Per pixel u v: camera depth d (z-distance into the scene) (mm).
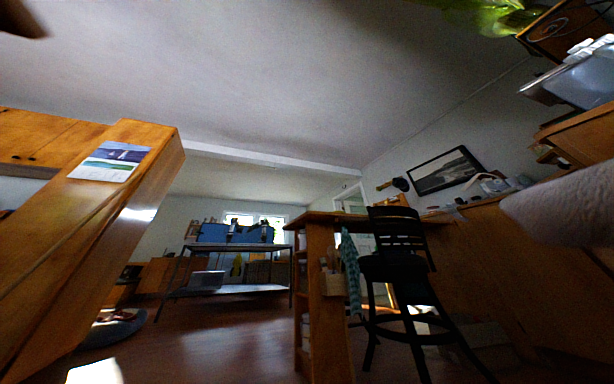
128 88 1616
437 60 1443
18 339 706
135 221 1305
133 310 1578
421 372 667
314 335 805
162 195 1664
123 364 956
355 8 1137
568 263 844
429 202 1887
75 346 1022
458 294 1209
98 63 1413
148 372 879
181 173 3124
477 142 1614
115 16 1150
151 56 1374
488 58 1436
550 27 602
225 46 1321
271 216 4612
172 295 1919
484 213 1168
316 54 1384
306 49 1350
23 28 170
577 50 512
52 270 848
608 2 561
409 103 1831
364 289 2705
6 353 679
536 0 708
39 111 1833
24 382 822
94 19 1162
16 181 1475
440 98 1782
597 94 467
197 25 1202
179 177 3263
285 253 3962
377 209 1063
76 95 1671
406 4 1124
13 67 1429
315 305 879
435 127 2021
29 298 776
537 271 921
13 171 1407
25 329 725
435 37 1294
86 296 991
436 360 931
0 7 156
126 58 1383
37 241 891
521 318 933
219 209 4225
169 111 1866
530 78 1388
